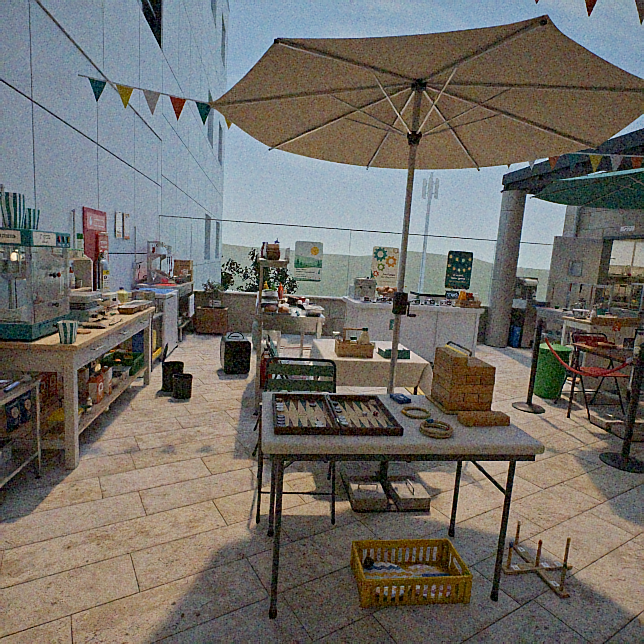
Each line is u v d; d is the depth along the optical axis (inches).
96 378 127.69
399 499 96.46
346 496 101.62
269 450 60.39
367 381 113.74
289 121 101.45
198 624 64.28
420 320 237.73
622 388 191.75
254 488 102.51
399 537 87.68
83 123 165.59
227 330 299.13
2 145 115.68
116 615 64.87
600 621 69.61
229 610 67.10
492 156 116.57
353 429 64.45
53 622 63.01
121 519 87.70
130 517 88.53
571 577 79.29
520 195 294.34
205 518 89.80
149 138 258.52
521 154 110.71
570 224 358.15
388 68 78.76
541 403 183.56
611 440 147.06
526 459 66.38
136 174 235.91
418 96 91.41
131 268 234.48
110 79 189.26
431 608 70.06
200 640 61.62
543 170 261.32
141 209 248.44
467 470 118.55
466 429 70.04
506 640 64.92
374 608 69.30
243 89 78.19
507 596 73.69
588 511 101.86
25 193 127.79
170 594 69.47
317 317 145.39
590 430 155.24
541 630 67.14
